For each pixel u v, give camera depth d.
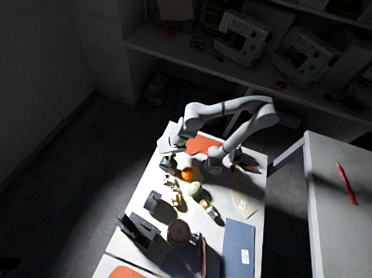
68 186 1.482
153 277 0.648
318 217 0.584
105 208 1.428
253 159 0.986
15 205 1.357
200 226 0.763
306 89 1.415
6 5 1.028
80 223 1.348
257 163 0.975
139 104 2.082
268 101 0.526
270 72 1.480
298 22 1.545
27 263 1.183
